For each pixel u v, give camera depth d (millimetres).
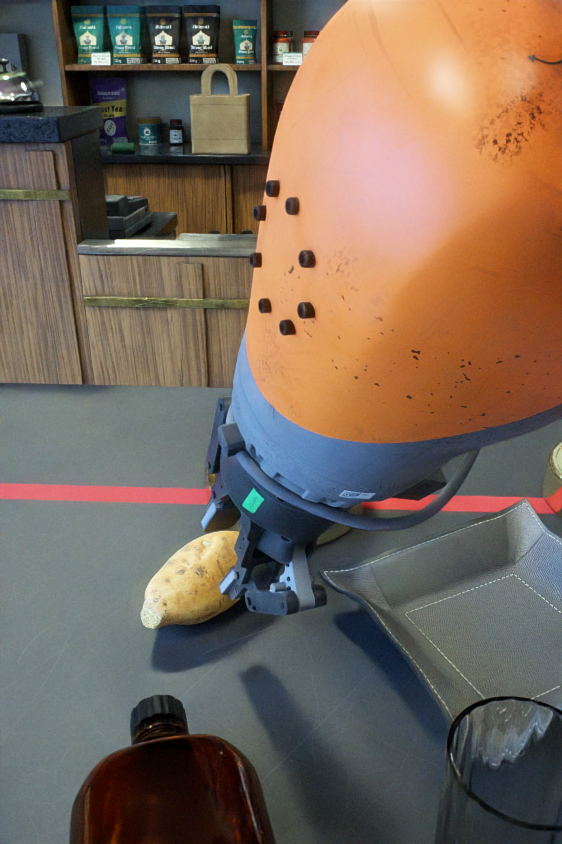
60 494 675
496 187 169
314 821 390
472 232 174
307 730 442
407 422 237
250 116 3089
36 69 3060
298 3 2892
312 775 414
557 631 512
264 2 2655
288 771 417
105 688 471
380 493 305
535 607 534
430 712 454
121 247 979
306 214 208
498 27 173
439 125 172
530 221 172
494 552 573
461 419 231
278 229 227
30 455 739
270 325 251
